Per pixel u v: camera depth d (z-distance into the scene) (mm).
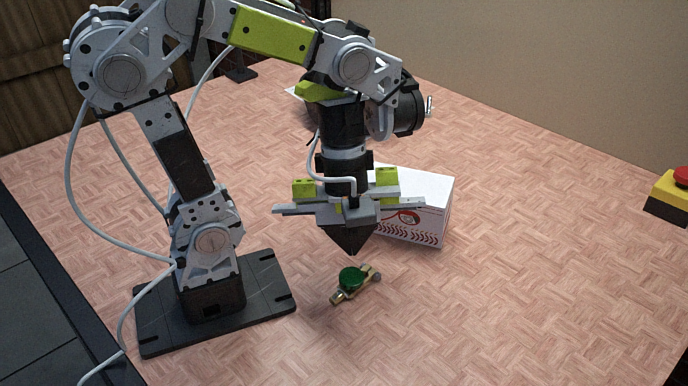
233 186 952
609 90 955
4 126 2035
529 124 1104
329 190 665
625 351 664
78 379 1450
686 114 877
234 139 1078
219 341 687
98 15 478
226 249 644
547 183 942
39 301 1673
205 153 1039
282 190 940
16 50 1944
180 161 551
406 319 710
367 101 658
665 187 840
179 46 481
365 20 1337
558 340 679
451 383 633
